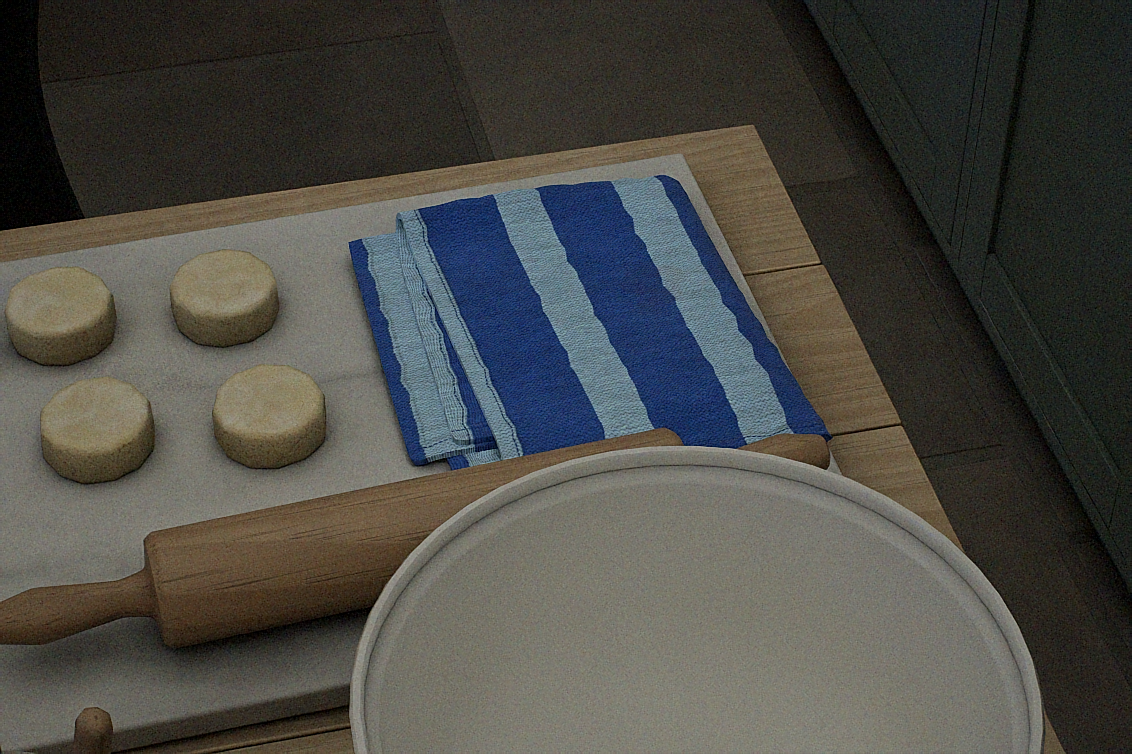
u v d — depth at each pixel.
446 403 1.342
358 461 1.327
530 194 1.451
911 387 2.688
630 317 1.389
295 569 1.203
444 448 1.322
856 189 2.940
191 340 1.396
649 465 1.170
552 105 3.054
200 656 1.225
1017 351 2.553
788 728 1.190
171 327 1.403
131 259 1.447
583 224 1.448
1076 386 2.433
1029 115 2.443
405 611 1.107
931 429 2.641
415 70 3.104
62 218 1.909
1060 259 2.423
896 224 2.895
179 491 1.308
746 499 1.171
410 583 1.115
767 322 1.445
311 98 3.060
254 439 1.307
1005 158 2.512
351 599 1.219
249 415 1.317
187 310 1.381
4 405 1.355
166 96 3.059
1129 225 2.251
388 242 1.441
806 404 1.351
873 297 2.796
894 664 1.160
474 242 1.433
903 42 2.770
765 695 1.197
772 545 1.178
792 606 1.188
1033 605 2.459
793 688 1.194
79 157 2.967
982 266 2.613
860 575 1.161
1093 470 2.404
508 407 1.334
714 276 1.417
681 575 1.194
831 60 3.130
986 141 2.545
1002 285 2.566
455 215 1.437
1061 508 2.558
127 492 1.307
